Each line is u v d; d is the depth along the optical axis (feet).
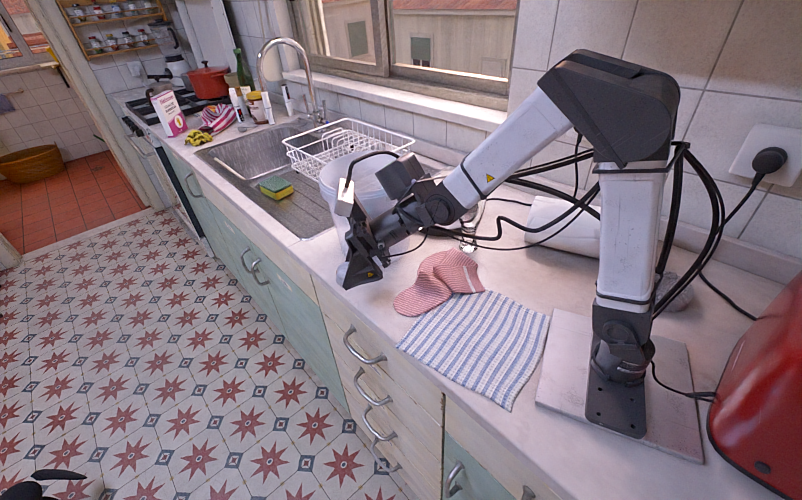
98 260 8.169
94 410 5.195
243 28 6.144
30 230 9.521
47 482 4.466
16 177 11.875
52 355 6.073
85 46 7.528
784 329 1.291
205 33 6.932
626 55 2.303
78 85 8.064
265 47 4.046
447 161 3.825
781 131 1.877
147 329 6.364
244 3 5.726
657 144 1.068
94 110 8.419
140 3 7.800
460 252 2.592
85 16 7.179
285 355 5.679
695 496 1.388
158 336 6.213
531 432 1.623
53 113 12.629
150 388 5.408
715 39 1.971
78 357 5.993
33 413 5.239
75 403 5.312
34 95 12.145
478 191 1.576
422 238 2.843
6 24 11.119
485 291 2.325
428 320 2.175
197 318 6.475
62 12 7.010
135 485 4.355
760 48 1.864
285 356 5.664
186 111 6.261
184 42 8.588
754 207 2.168
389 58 4.364
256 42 6.019
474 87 3.654
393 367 2.500
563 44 2.548
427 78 4.061
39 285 7.620
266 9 5.312
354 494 4.089
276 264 3.741
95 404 5.271
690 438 1.522
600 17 2.315
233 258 5.806
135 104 6.815
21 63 11.733
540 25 2.605
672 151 2.350
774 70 1.862
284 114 5.762
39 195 11.225
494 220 2.956
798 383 1.166
